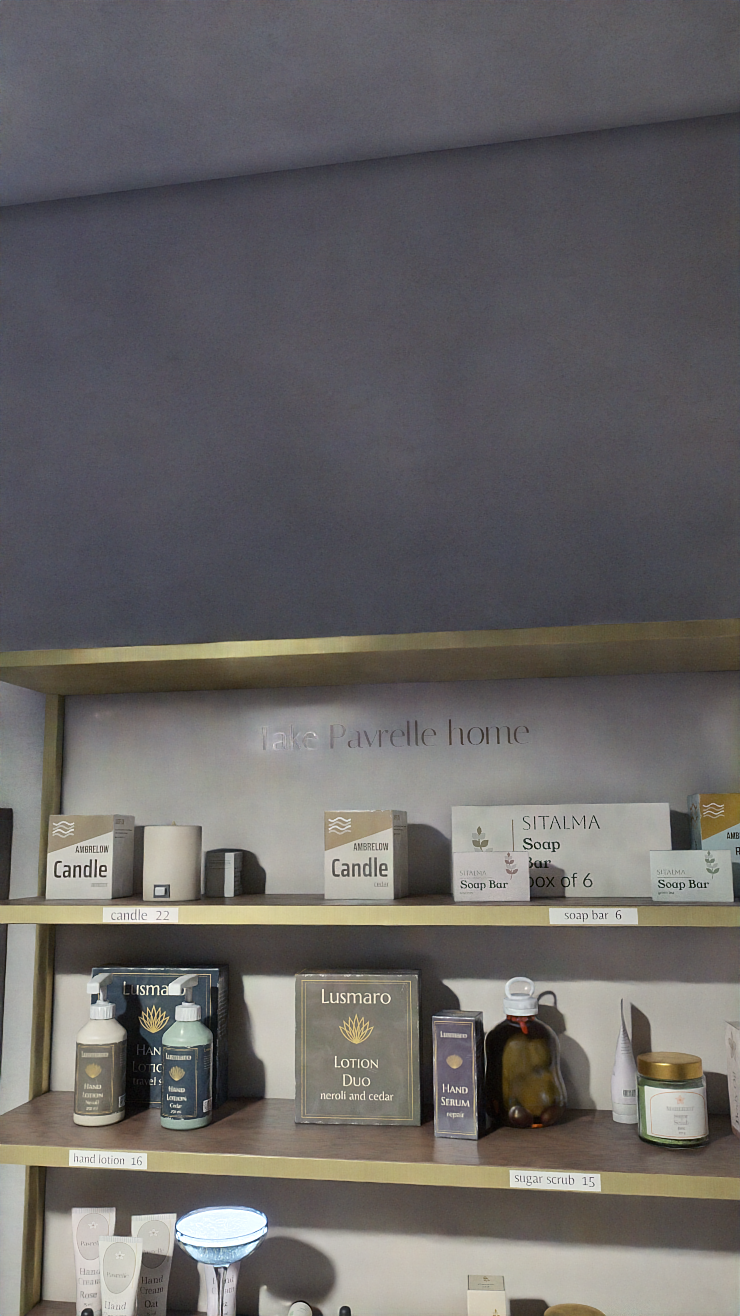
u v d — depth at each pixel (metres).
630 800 1.318
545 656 1.205
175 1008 1.307
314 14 1.273
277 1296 1.296
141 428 1.539
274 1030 1.351
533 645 1.135
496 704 1.370
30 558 1.537
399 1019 1.220
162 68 1.360
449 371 1.466
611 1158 1.070
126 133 1.484
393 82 1.389
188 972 1.312
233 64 1.354
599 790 1.327
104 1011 1.245
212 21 1.283
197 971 1.310
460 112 1.448
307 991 1.239
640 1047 1.268
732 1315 1.202
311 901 1.192
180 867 1.231
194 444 1.519
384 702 1.398
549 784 1.340
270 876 1.386
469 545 1.418
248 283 1.547
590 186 1.474
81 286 1.599
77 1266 1.277
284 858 1.387
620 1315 1.223
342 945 1.354
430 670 1.297
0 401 1.591
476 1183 1.048
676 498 1.378
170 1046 1.207
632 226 1.453
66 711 1.479
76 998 1.406
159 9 1.263
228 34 1.303
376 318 1.500
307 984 1.240
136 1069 1.301
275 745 1.415
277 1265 1.302
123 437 1.542
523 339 1.454
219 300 1.551
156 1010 1.310
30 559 1.536
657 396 1.405
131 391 1.553
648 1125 1.117
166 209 1.594
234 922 1.138
